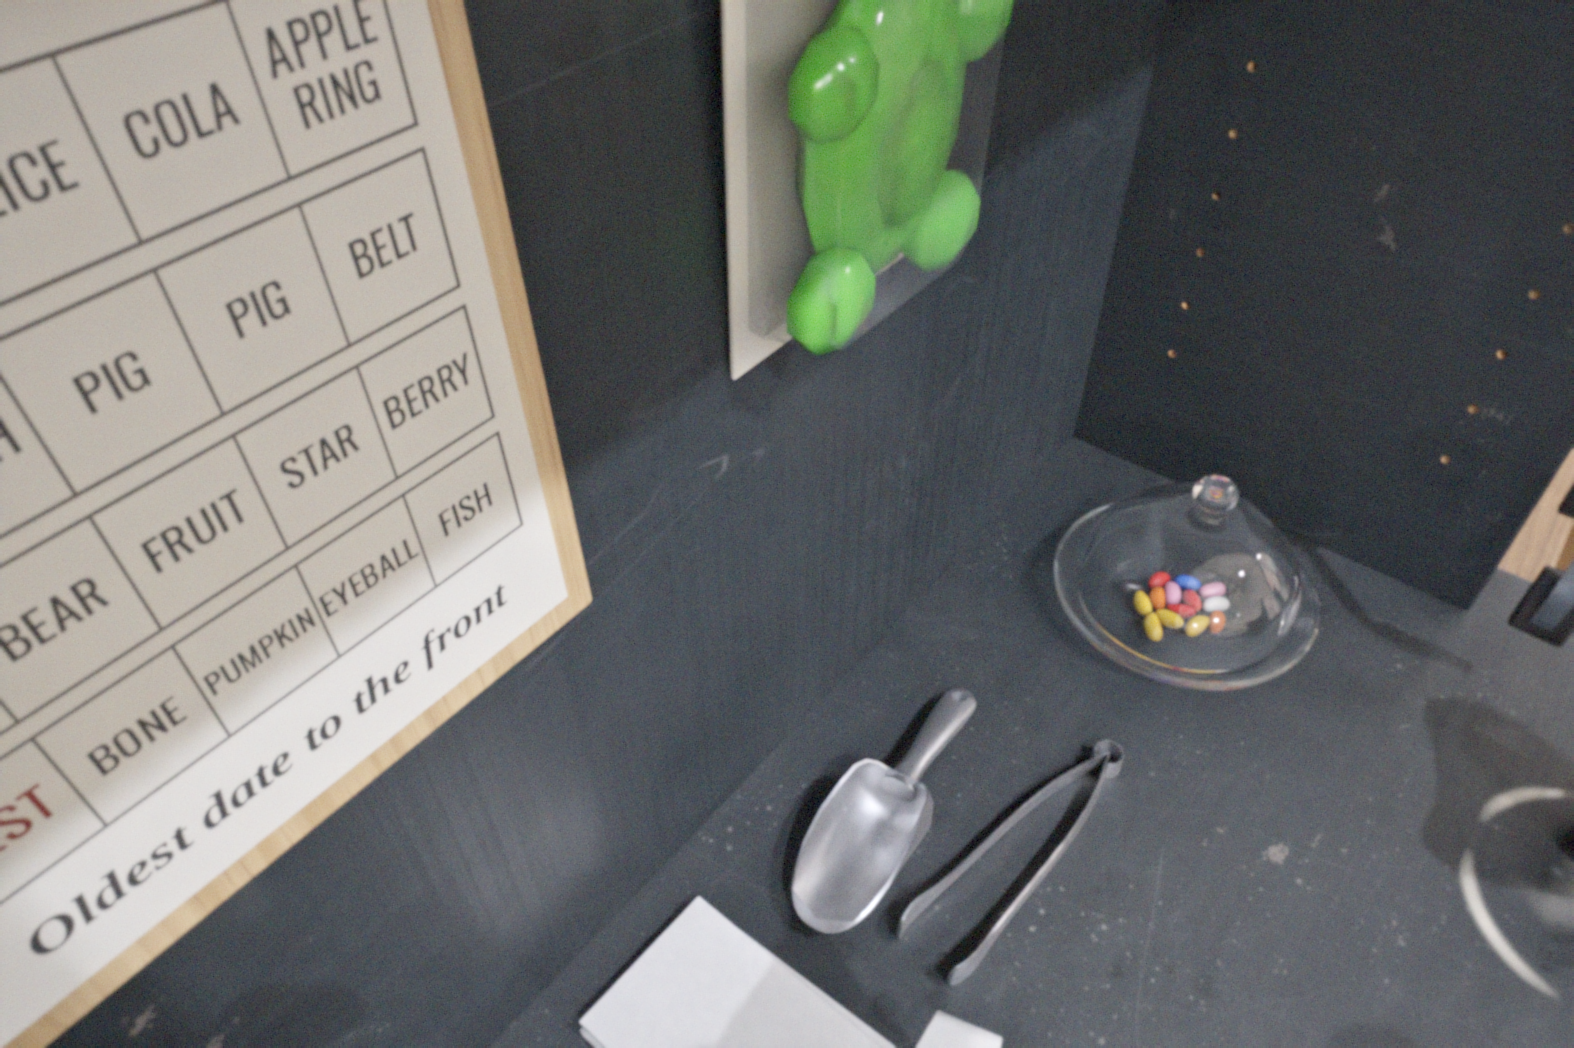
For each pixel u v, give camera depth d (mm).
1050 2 471
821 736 600
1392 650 636
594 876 492
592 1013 483
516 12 263
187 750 256
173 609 237
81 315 196
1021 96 488
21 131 177
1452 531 634
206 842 273
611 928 523
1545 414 565
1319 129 559
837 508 524
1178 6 569
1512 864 539
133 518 221
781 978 493
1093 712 608
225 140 203
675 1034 476
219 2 192
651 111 313
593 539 380
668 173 330
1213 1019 488
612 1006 485
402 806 361
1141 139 623
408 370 259
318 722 285
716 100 332
